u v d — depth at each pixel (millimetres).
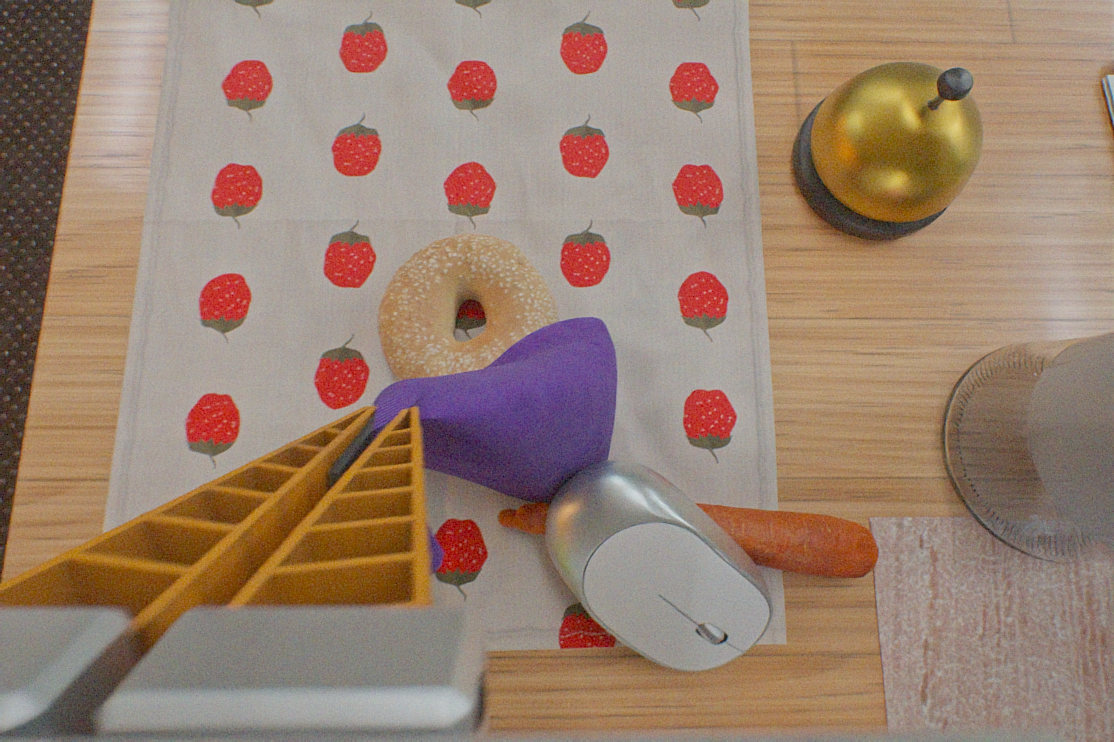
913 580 264
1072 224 297
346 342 278
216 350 276
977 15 318
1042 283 291
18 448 1182
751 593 223
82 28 1352
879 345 284
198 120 297
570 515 220
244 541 70
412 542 75
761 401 277
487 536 264
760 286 287
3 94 1319
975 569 265
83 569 63
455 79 304
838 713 254
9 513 1160
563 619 258
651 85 305
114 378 274
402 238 287
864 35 314
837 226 288
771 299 287
